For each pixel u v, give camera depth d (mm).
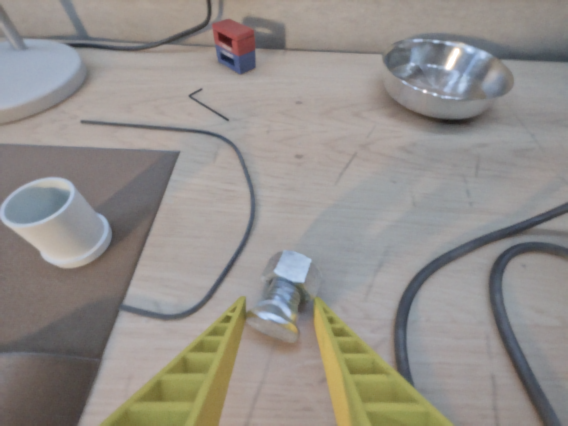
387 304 201
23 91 314
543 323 196
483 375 175
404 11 407
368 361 112
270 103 349
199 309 195
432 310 199
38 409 148
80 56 379
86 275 206
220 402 109
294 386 169
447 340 187
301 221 242
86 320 187
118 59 405
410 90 310
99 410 159
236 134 310
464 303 203
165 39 408
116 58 406
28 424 144
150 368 172
